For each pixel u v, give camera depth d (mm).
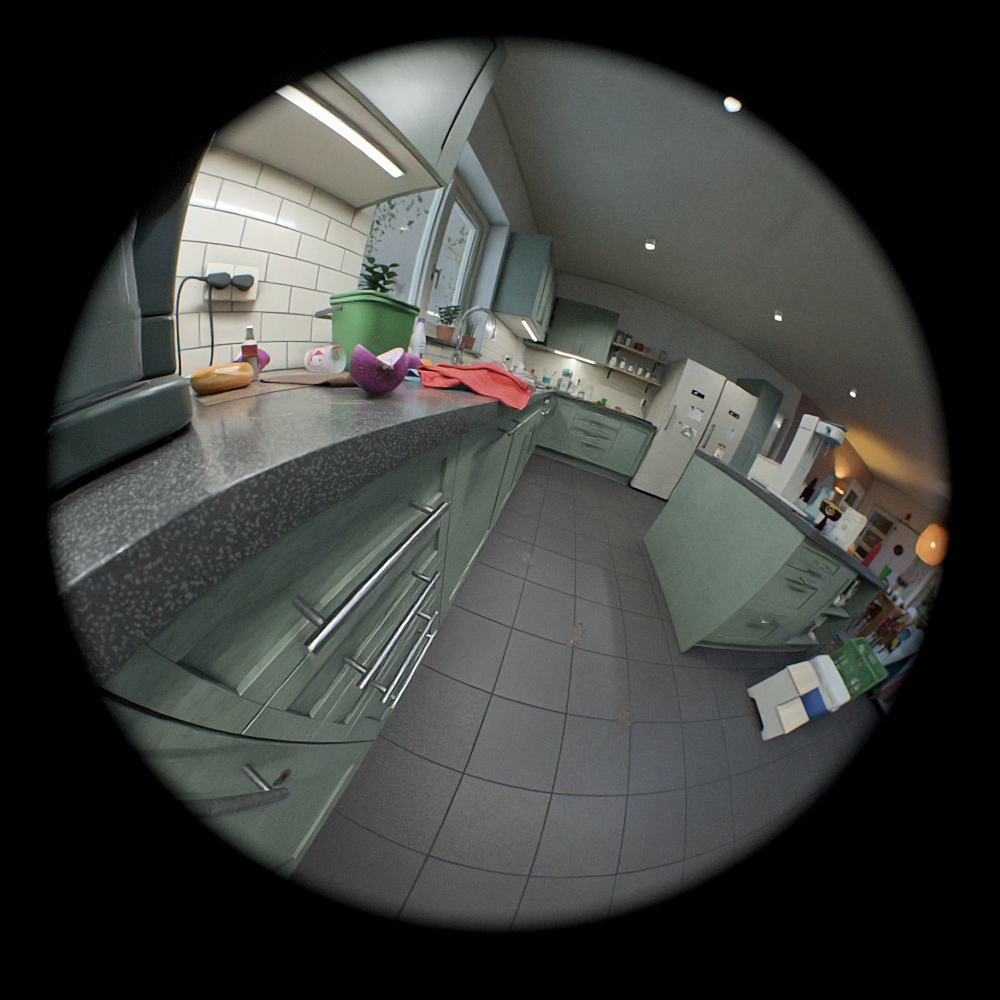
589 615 984
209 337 190
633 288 2052
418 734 432
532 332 1887
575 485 2386
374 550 218
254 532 69
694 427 2134
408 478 233
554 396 2591
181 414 61
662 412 2317
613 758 394
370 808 177
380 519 217
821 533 348
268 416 121
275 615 104
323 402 175
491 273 1268
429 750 394
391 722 441
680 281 1436
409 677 340
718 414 1954
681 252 1019
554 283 1746
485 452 545
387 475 195
